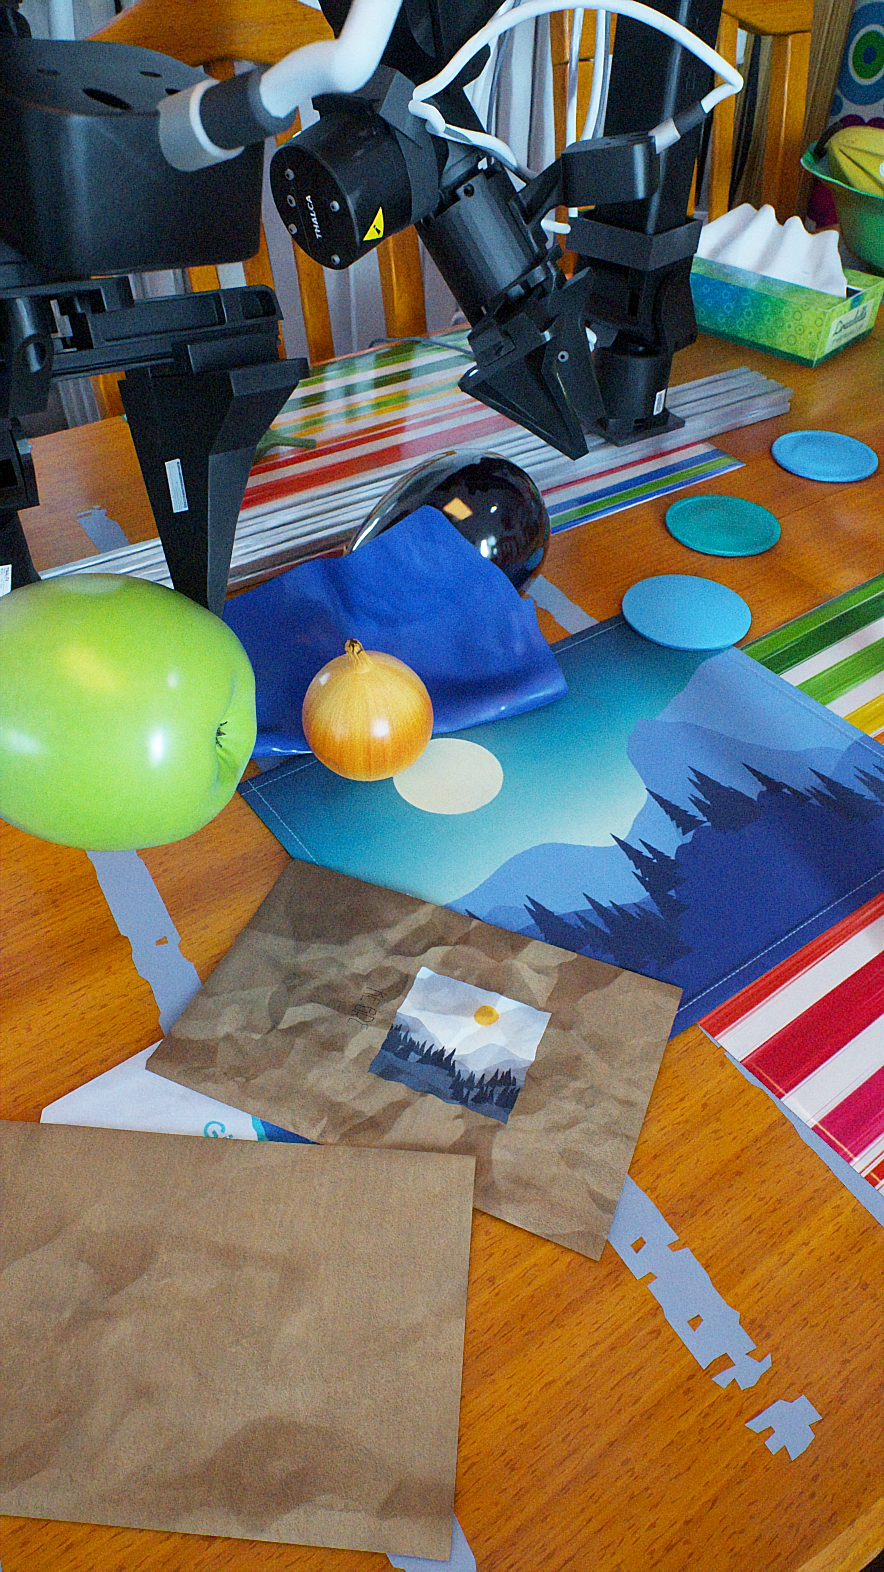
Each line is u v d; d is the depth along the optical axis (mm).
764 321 995
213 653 276
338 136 508
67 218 175
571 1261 394
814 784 579
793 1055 458
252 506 790
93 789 266
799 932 505
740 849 544
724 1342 375
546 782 578
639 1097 440
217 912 512
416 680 545
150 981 482
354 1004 471
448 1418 355
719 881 528
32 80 173
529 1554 330
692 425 860
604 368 808
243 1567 326
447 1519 334
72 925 505
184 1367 364
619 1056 454
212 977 482
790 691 637
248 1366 365
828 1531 335
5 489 564
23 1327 374
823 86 1793
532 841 546
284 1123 430
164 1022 467
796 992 482
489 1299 384
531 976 482
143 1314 377
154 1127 430
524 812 561
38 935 500
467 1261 392
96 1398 358
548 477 811
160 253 188
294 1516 335
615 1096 440
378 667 531
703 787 576
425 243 580
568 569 735
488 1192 410
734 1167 422
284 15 942
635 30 653
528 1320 379
